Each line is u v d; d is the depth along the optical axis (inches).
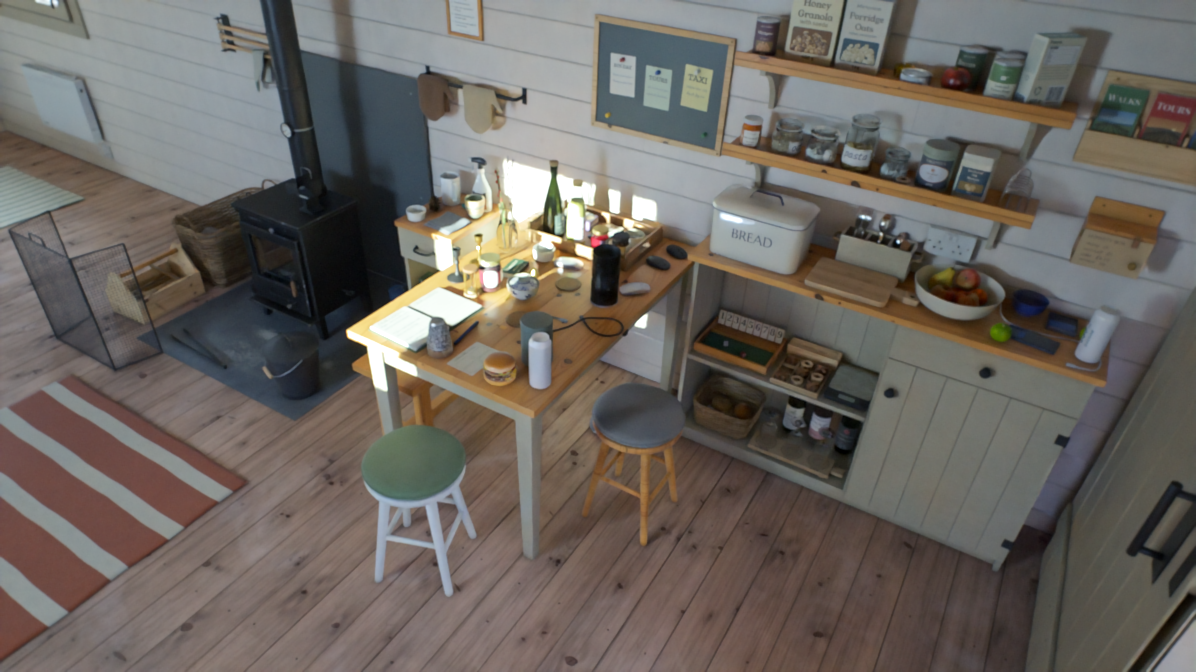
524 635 98.11
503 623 99.39
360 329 100.47
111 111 193.64
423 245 133.47
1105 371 88.76
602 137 122.11
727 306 124.82
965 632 100.82
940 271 101.16
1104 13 81.98
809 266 106.42
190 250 159.93
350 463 121.84
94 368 138.92
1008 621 102.42
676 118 113.43
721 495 119.11
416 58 133.95
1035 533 115.14
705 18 104.35
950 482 104.82
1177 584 58.85
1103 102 85.01
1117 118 84.93
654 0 106.82
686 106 111.68
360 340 99.73
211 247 156.60
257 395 134.07
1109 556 79.30
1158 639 63.11
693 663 95.77
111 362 137.31
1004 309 99.06
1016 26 86.58
